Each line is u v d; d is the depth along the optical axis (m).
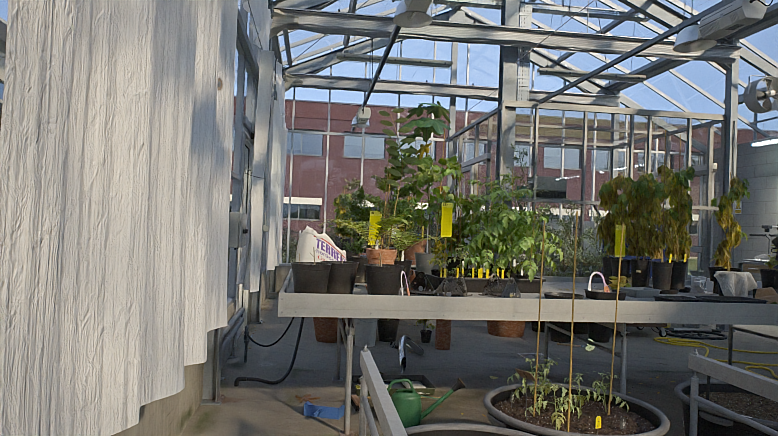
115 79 1.471
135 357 1.543
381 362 5.038
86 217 1.405
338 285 3.411
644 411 2.790
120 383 1.505
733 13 3.772
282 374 4.518
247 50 5.125
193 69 2.093
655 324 6.750
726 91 7.594
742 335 7.172
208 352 3.787
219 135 2.997
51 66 1.035
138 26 1.531
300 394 4.011
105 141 1.447
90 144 1.411
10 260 0.966
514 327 6.443
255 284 4.977
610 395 2.783
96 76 1.422
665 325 6.765
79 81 1.354
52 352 1.087
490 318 3.281
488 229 4.269
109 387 1.478
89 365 1.421
